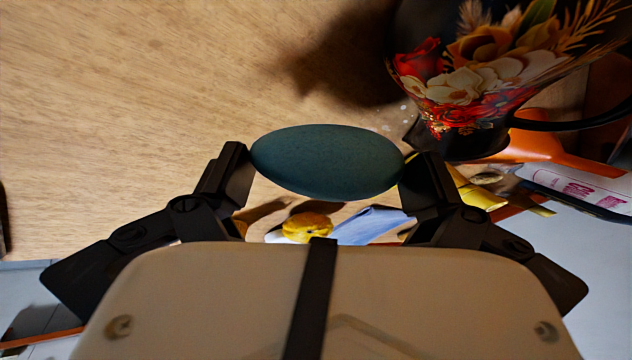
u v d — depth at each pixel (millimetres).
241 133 152
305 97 143
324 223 250
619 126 269
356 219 355
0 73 91
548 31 69
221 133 147
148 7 87
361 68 137
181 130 137
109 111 115
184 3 89
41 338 1042
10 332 1057
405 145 225
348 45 123
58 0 79
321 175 80
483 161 275
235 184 82
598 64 194
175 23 94
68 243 200
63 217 170
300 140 77
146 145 139
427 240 88
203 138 147
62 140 121
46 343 1145
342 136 80
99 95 108
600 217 387
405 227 525
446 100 112
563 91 226
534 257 72
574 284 67
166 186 175
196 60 107
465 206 75
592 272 510
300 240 247
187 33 98
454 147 158
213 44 104
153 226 69
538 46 72
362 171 81
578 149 397
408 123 196
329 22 110
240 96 129
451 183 79
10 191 138
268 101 138
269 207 251
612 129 283
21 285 1313
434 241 68
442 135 152
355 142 80
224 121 140
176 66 107
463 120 130
